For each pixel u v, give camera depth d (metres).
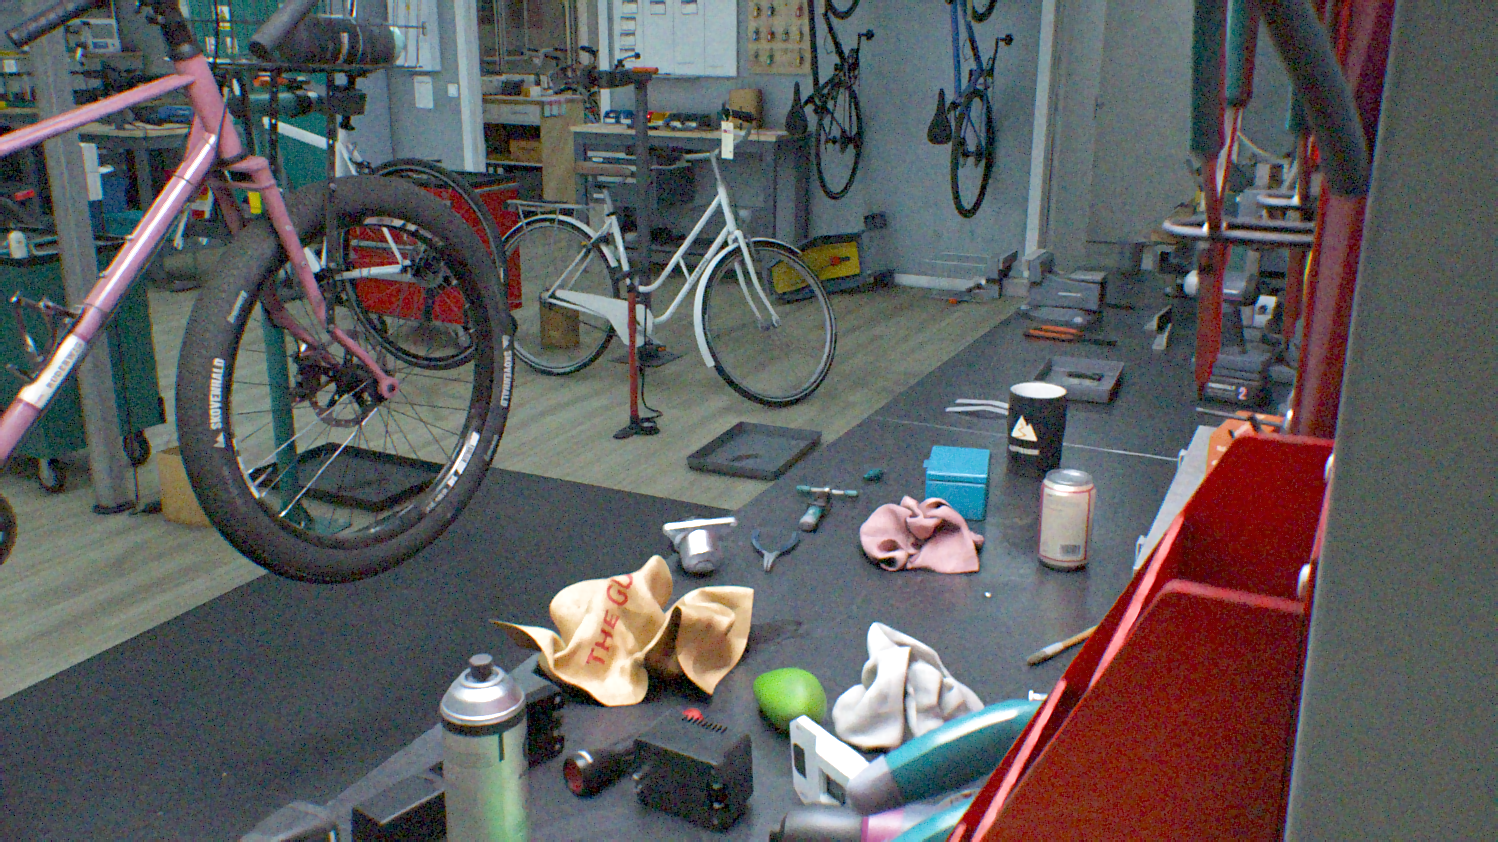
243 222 2.158
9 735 3.033
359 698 3.183
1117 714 0.300
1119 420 2.256
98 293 1.918
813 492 1.883
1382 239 0.204
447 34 9.123
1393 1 0.370
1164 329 2.908
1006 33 7.164
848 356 6.396
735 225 5.545
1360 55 0.376
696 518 1.656
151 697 3.195
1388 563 0.215
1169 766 0.298
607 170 5.743
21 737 3.025
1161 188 9.308
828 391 5.798
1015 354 2.694
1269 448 0.390
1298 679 0.280
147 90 1.923
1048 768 0.311
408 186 2.337
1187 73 9.053
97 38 10.015
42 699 3.189
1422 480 0.210
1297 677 0.280
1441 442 0.207
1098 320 2.971
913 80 7.748
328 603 3.692
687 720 1.161
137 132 7.545
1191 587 0.287
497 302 2.550
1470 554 0.210
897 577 1.623
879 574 1.632
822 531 1.766
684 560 1.604
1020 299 7.682
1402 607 0.216
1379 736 0.223
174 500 4.264
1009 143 7.590
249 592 3.764
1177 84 9.097
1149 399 2.380
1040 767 0.312
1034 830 0.317
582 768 1.161
